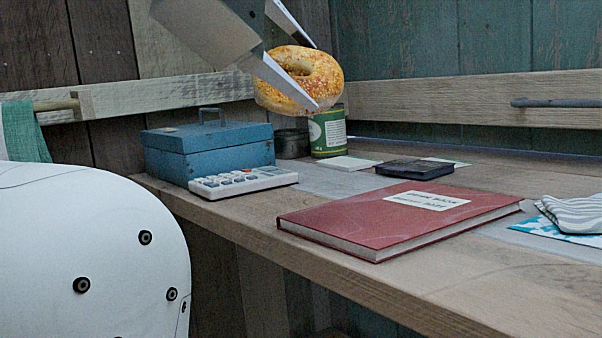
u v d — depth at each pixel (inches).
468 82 38.33
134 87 43.36
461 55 39.47
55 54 41.75
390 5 44.50
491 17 36.75
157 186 38.90
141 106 43.84
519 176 31.02
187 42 17.99
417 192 27.07
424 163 34.41
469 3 38.03
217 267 51.50
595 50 31.37
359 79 49.66
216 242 51.12
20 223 7.96
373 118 47.73
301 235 23.90
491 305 15.79
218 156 37.29
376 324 53.23
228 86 47.71
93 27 43.02
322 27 50.80
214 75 46.88
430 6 41.03
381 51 46.45
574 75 31.80
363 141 50.52
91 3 42.73
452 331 16.00
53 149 42.48
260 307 54.67
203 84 46.44
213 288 51.54
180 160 36.78
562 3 32.47
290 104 21.50
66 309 7.81
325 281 21.51
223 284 52.07
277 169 36.31
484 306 15.78
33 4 40.54
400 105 44.56
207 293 51.27
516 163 34.42
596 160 32.94
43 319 7.71
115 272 8.18
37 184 8.60
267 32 51.28
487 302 16.01
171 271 9.13
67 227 7.93
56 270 7.72
